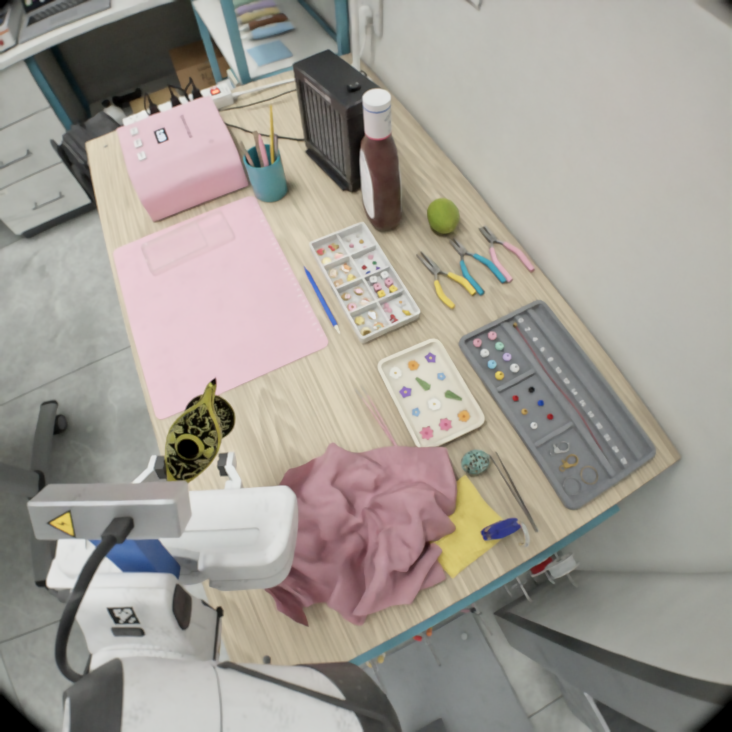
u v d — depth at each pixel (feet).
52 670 3.598
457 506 1.940
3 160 4.694
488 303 2.400
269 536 1.109
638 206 1.711
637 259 1.835
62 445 4.580
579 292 2.290
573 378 2.186
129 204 2.761
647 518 2.488
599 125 1.707
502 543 1.874
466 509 1.934
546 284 2.450
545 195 2.213
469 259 2.529
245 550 1.076
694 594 1.996
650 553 2.583
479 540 1.876
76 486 0.813
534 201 2.314
